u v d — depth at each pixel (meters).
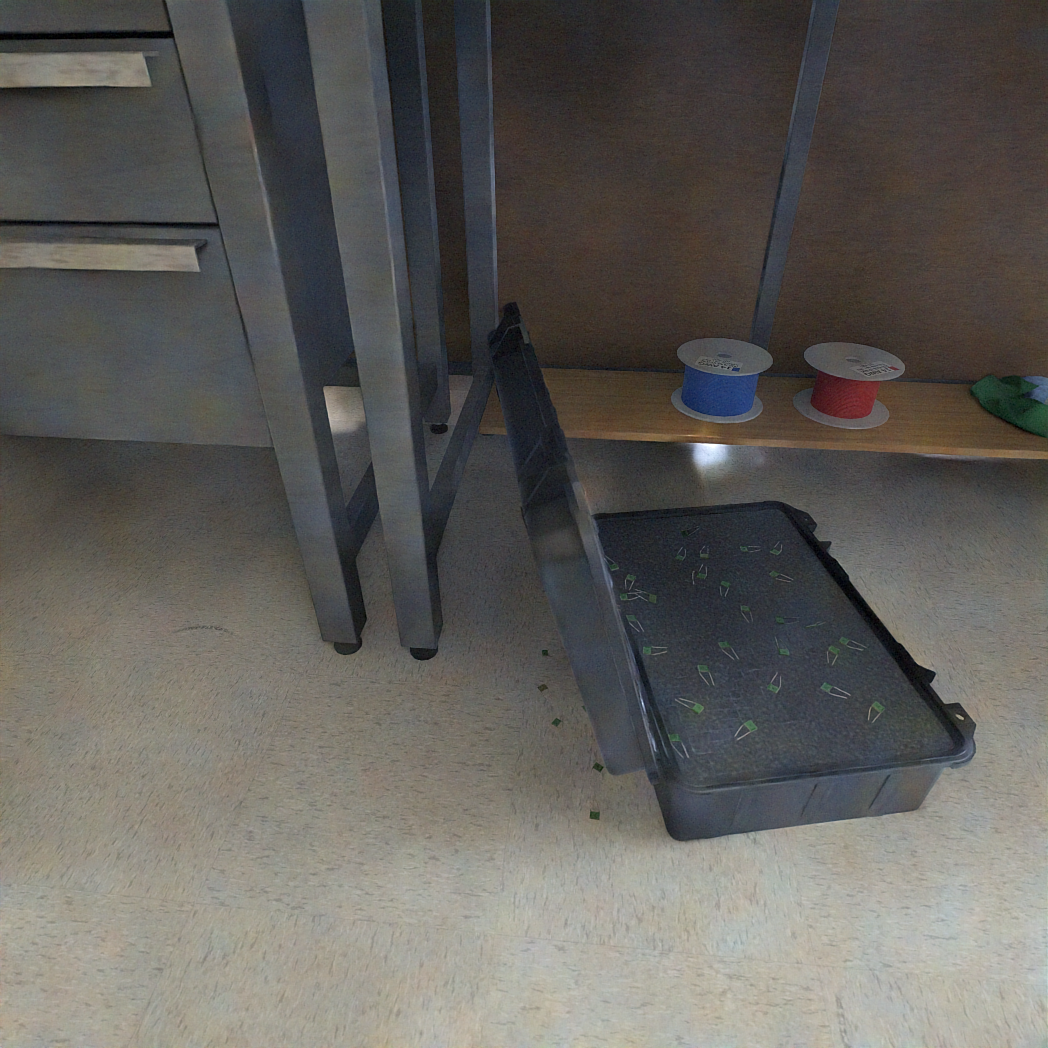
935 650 0.964
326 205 0.871
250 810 0.767
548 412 0.590
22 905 0.682
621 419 1.194
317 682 0.919
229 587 1.075
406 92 1.110
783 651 0.797
